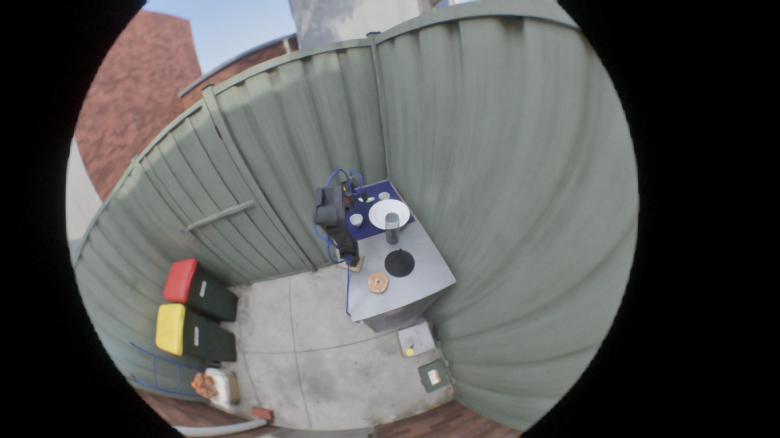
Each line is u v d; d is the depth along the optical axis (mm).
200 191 940
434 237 866
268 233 1354
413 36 413
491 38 167
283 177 1097
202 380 529
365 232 897
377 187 1153
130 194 670
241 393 766
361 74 774
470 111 356
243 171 938
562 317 119
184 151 733
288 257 1624
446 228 682
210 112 653
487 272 445
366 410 712
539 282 222
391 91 758
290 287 1767
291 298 1663
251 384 883
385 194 1074
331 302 1580
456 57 315
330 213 471
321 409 739
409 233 837
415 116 650
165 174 752
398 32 441
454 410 427
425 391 755
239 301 1665
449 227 656
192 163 803
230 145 812
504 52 169
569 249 142
